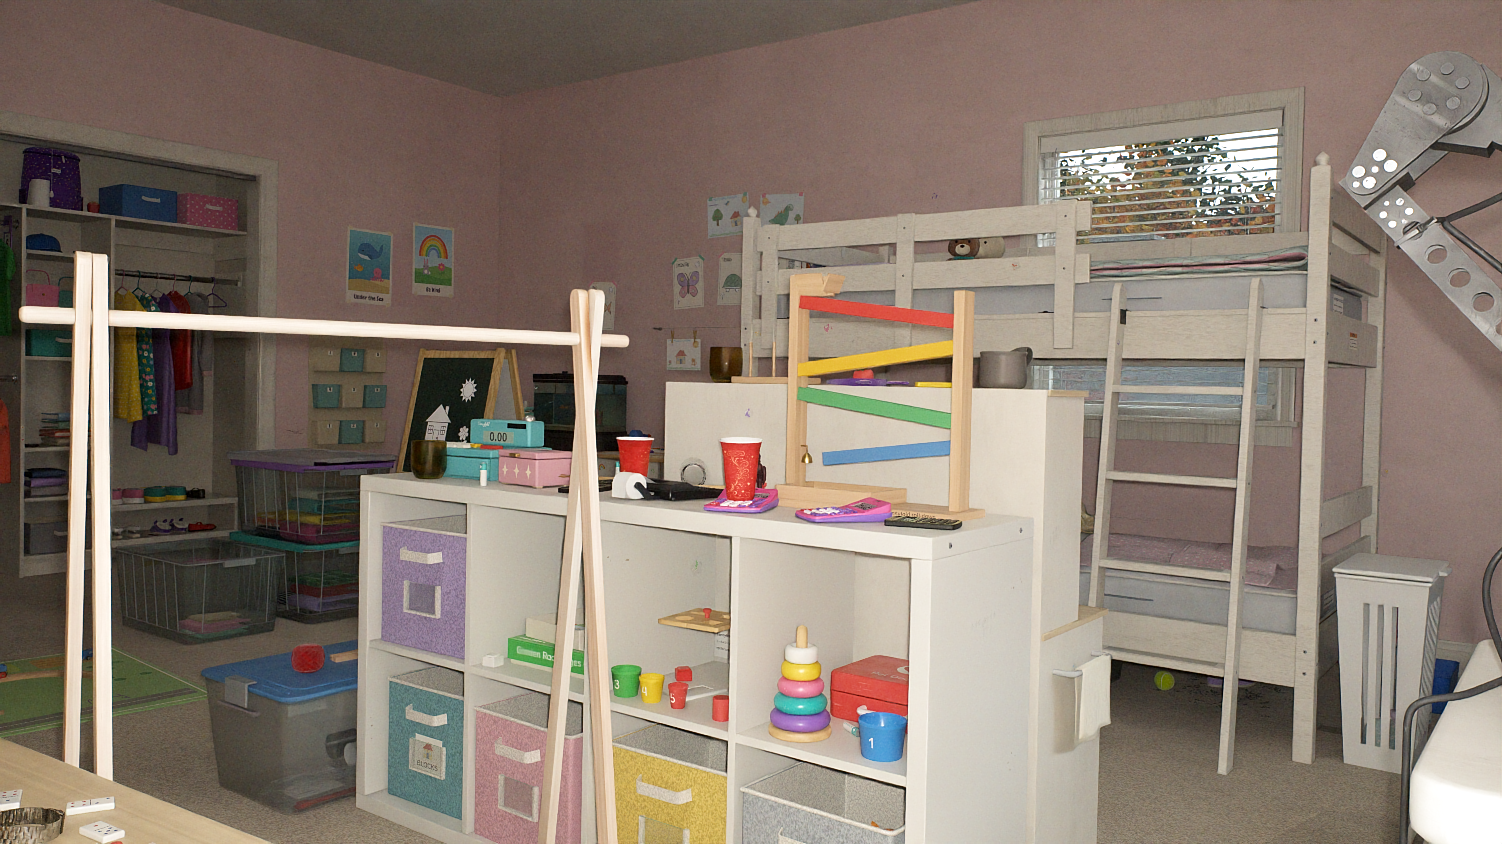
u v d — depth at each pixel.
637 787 2.107
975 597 1.860
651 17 5.549
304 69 6.106
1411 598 2.980
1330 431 4.347
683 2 5.320
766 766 2.046
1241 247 4.128
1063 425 2.141
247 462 4.722
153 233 6.202
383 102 6.504
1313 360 3.071
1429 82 0.945
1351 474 4.305
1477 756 0.823
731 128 6.082
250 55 5.862
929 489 2.216
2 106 4.967
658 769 2.113
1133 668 4.114
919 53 5.402
